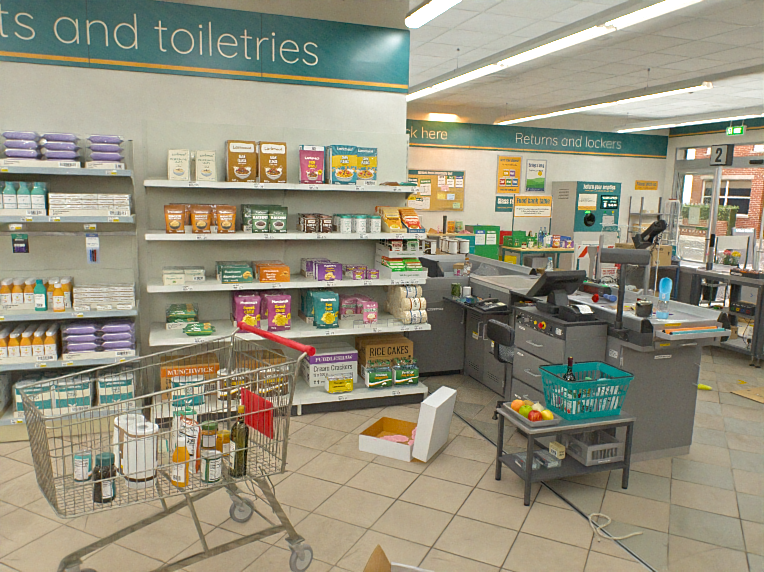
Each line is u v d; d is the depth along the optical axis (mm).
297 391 4580
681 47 6394
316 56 4613
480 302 4775
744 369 5944
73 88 4130
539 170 11992
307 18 4547
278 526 2554
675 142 12733
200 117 4424
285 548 2828
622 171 12651
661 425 3826
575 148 12171
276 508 2542
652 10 4034
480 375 5226
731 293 6922
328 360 4704
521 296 4679
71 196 3870
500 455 3519
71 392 3988
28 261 4153
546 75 8086
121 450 2347
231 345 2884
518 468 3378
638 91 7643
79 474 2303
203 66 4363
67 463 3631
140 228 4410
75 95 4140
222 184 4183
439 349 5402
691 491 3464
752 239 13114
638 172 12789
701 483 3564
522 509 3225
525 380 4034
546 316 3823
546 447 3943
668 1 3822
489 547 2874
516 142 11715
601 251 3527
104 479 2115
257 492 3339
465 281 5376
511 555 2814
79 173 3843
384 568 2430
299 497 3296
